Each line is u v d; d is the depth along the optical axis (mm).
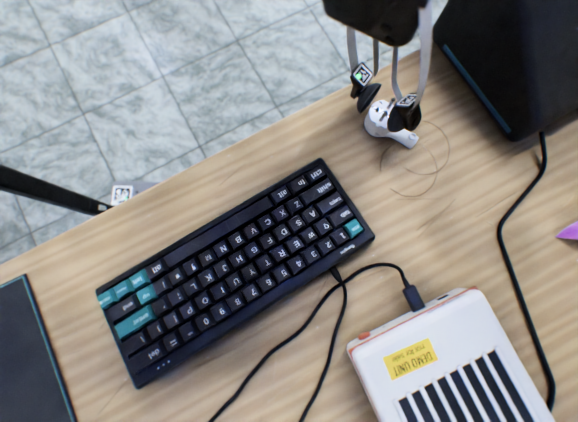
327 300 355
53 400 327
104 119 1179
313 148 389
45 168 1138
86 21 1257
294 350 344
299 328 348
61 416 324
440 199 380
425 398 290
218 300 330
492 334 303
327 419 331
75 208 737
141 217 368
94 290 351
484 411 289
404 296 338
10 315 342
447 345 300
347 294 356
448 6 369
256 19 1275
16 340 337
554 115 350
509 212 373
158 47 1242
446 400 291
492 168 389
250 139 389
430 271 363
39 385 329
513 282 359
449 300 319
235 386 335
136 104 1193
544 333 353
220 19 1272
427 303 342
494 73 358
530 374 344
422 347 299
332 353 344
